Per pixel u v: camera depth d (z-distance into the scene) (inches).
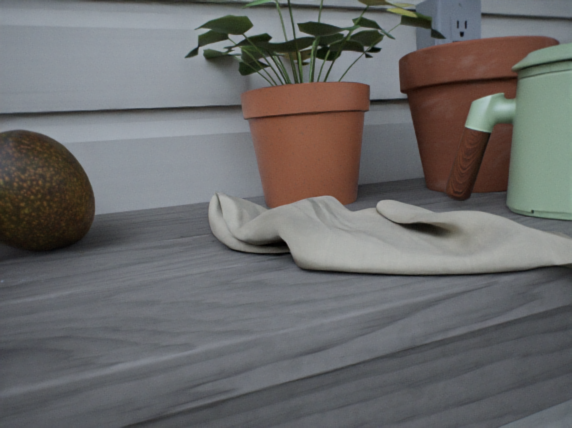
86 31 18.50
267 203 17.93
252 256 10.60
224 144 21.20
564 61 11.73
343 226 11.09
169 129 20.33
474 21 23.42
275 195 17.19
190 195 20.88
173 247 12.06
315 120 15.85
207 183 21.11
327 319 6.78
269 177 17.15
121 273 9.89
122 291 8.65
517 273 8.20
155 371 5.88
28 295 8.78
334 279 8.53
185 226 15.00
